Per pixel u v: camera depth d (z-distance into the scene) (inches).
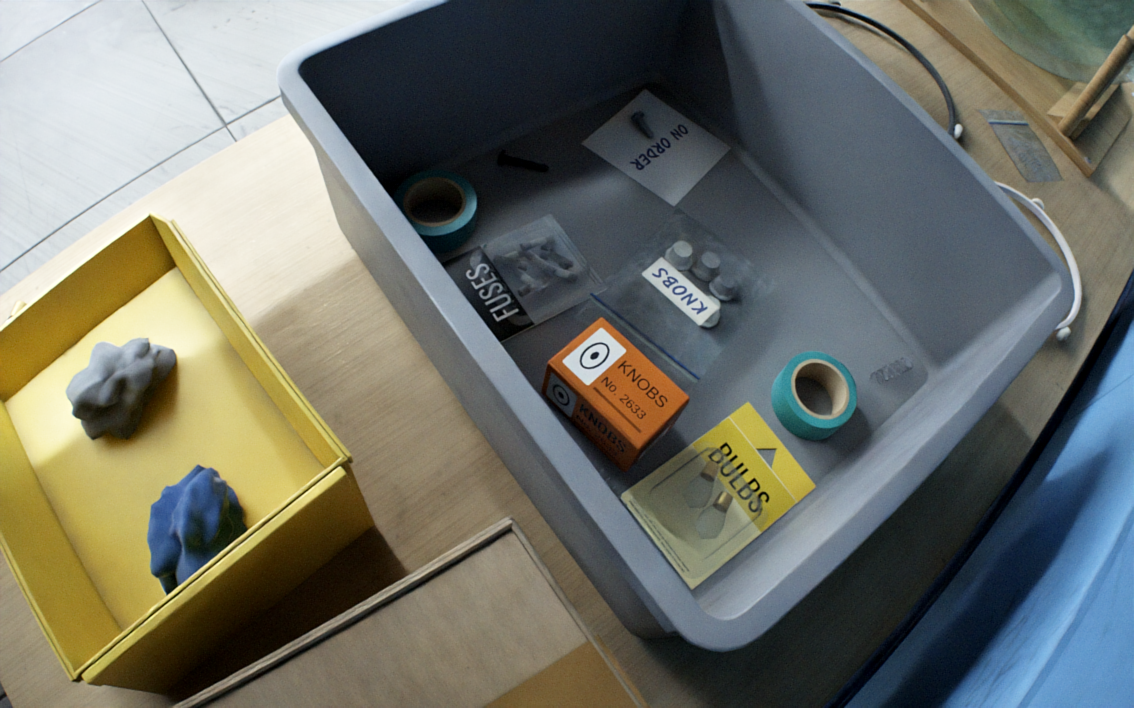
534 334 16.99
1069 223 21.44
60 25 32.29
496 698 9.38
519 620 9.88
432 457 15.69
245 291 16.89
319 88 14.38
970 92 23.66
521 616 9.90
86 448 14.66
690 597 9.86
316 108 12.90
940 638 15.20
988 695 10.70
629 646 14.40
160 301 16.41
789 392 16.20
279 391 12.93
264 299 16.85
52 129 28.90
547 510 14.34
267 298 16.87
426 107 16.85
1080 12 32.72
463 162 18.93
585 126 19.91
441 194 18.15
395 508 15.13
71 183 27.63
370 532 14.86
